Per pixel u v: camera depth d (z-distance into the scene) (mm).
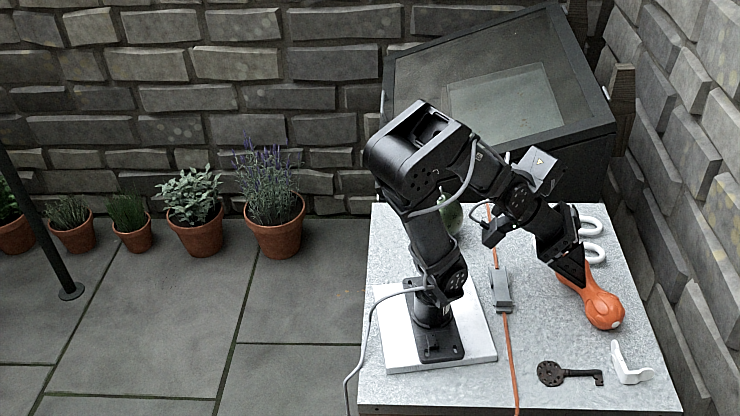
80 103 2337
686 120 1438
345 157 2431
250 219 2370
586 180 1445
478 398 960
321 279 2358
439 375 995
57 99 2326
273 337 2151
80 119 2384
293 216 2374
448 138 764
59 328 2219
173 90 2274
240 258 2466
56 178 2590
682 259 1476
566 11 1777
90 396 2000
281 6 2062
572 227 1030
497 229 1058
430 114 819
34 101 2339
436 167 780
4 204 2437
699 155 1347
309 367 2049
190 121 2370
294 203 2435
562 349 1025
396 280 1161
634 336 1040
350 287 2320
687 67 1419
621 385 968
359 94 2248
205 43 2164
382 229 1274
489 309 1098
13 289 2380
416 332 1028
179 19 2101
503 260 1191
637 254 1750
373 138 800
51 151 2497
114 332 2196
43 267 2468
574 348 1026
